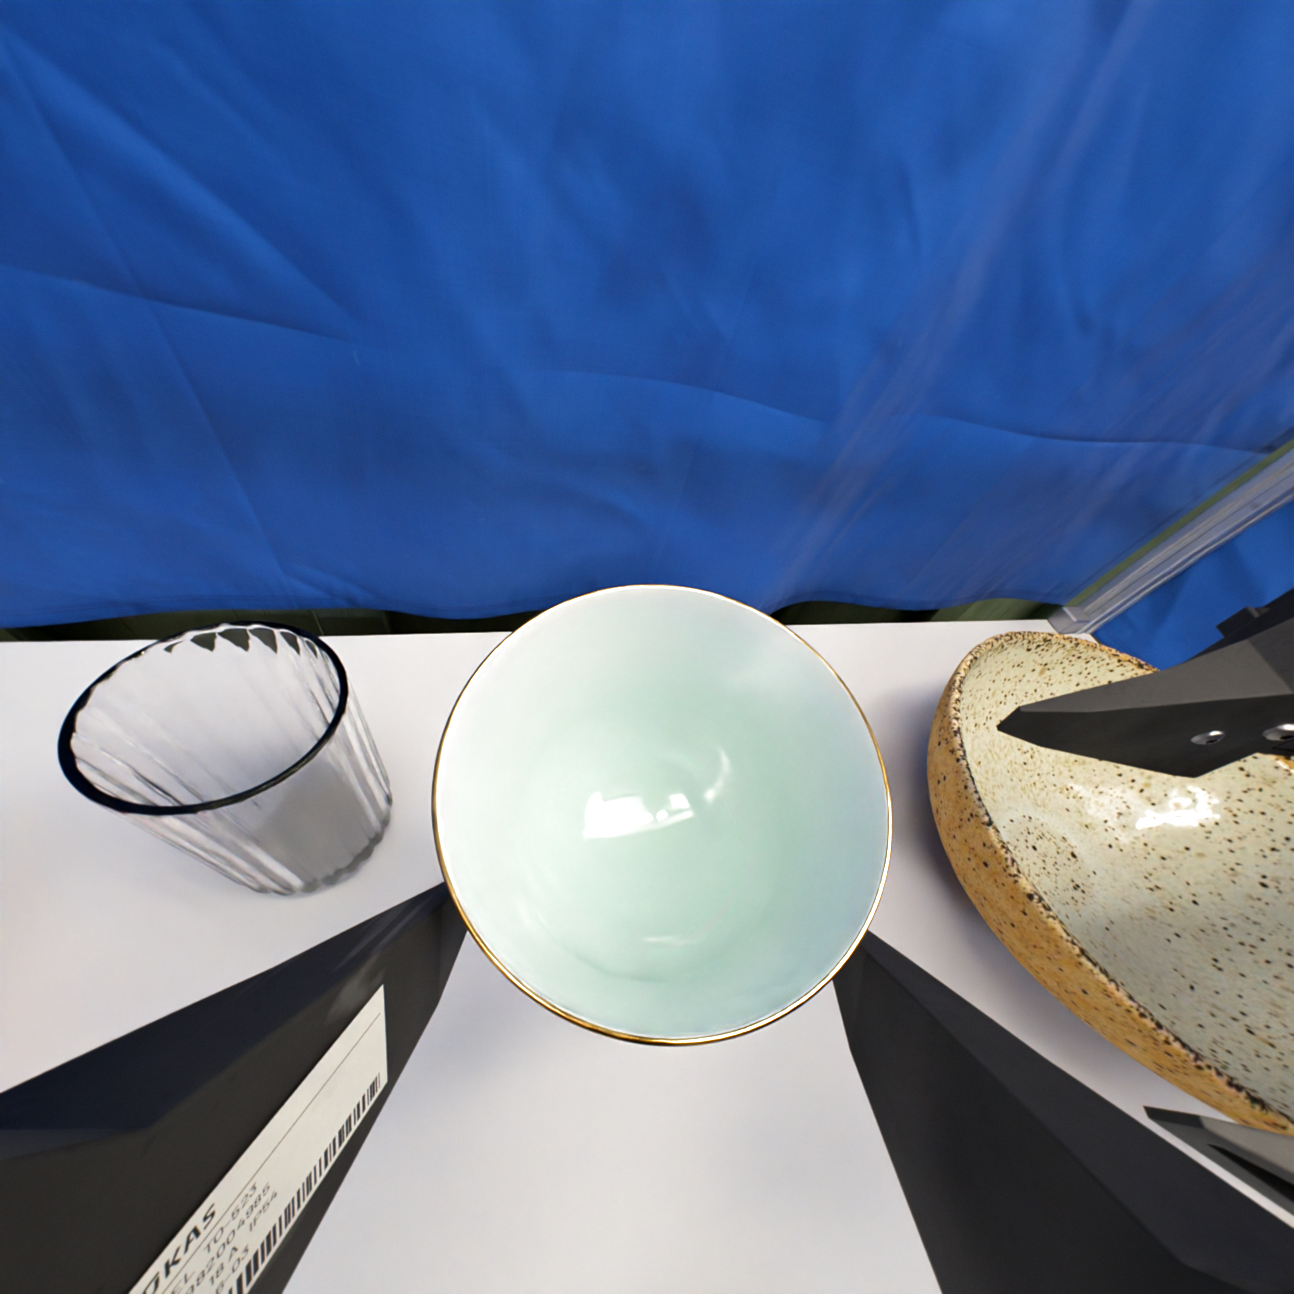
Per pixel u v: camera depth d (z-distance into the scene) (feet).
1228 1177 0.779
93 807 0.711
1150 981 0.841
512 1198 0.584
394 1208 0.562
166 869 0.687
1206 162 0.718
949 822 0.769
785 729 0.398
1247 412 1.129
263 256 0.569
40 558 0.769
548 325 0.669
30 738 0.745
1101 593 1.454
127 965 0.627
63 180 0.515
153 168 0.514
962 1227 0.208
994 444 1.007
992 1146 0.195
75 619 0.851
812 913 0.316
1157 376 0.961
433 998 0.282
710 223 0.630
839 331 0.722
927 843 0.979
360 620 1.170
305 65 0.475
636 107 0.543
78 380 0.633
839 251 0.654
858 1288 0.613
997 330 0.846
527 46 0.489
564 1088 0.646
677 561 1.074
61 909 0.646
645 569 1.096
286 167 0.520
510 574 0.986
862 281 0.678
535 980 0.253
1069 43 0.565
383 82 0.481
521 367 0.696
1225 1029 0.786
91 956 0.627
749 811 0.442
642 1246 0.587
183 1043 0.173
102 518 0.757
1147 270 0.801
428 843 0.775
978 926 0.904
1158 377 0.964
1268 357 1.021
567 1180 0.601
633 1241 0.588
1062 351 0.879
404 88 0.485
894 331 0.738
